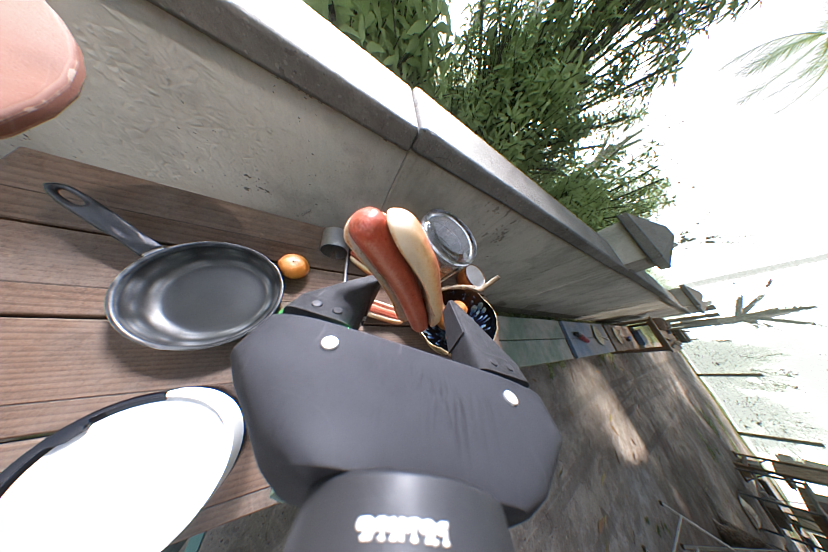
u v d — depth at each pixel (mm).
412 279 116
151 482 146
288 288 391
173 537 139
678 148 12926
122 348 253
